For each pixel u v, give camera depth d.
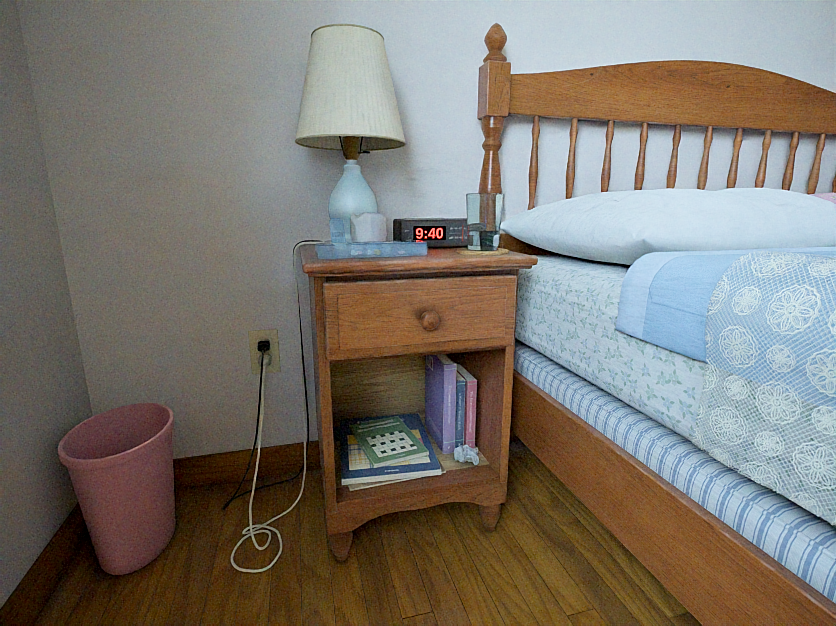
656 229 0.681
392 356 0.825
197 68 0.958
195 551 0.940
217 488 1.152
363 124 0.846
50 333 0.904
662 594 0.836
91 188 0.957
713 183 1.375
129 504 0.844
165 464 0.916
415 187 1.138
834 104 1.349
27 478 0.800
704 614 0.549
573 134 1.154
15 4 0.853
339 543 0.888
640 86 1.169
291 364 1.159
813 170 1.400
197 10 0.934
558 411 0.840
